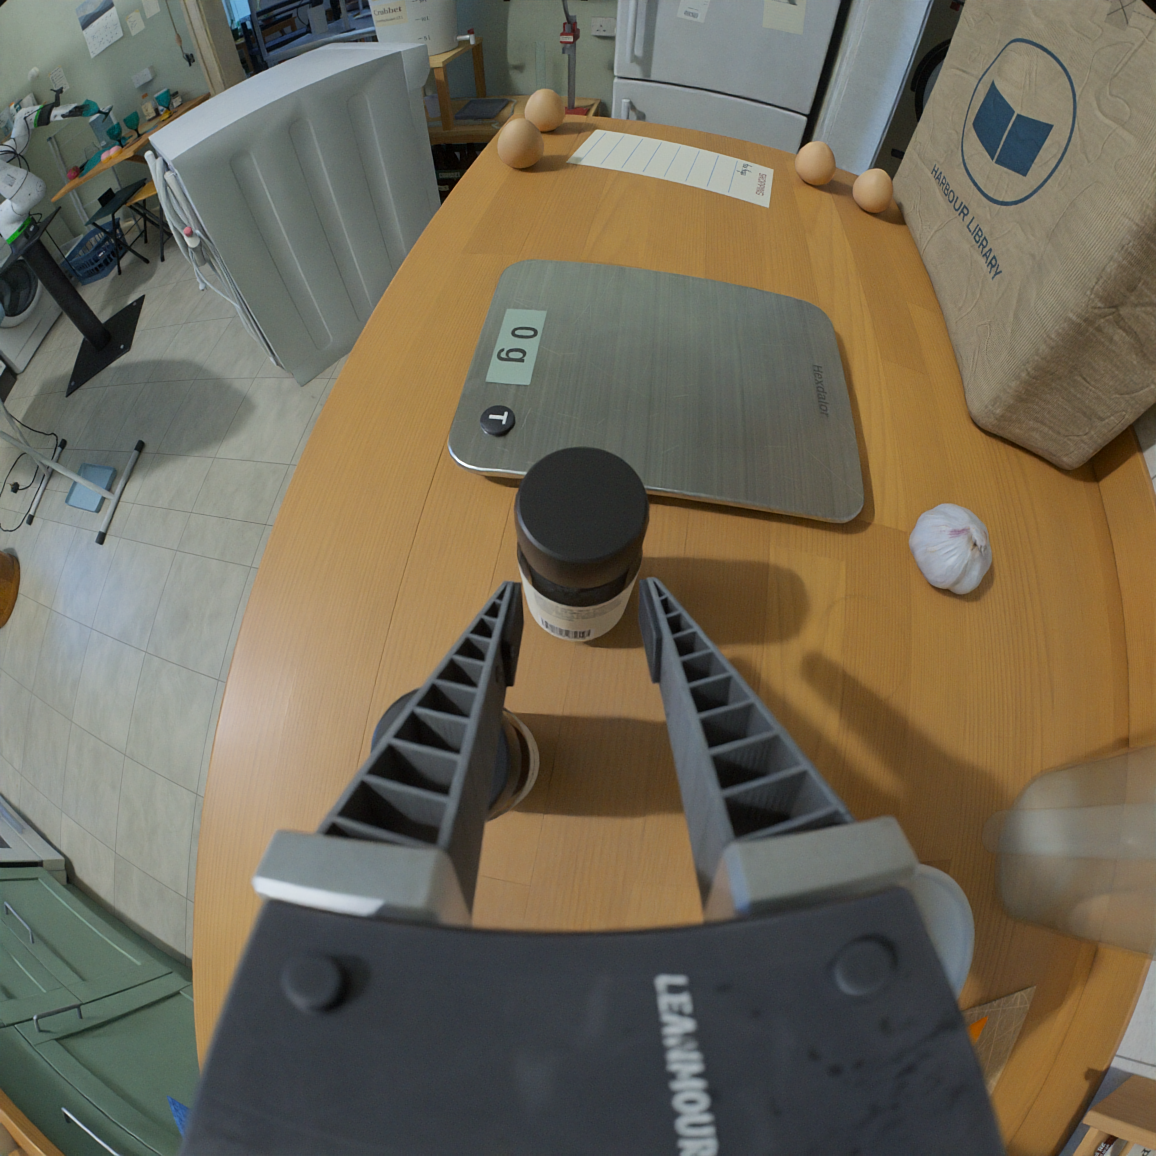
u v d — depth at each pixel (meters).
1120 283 0.130
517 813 0.222
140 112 1.126
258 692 0.236
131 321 1.578
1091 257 0.135
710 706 0.104
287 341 1.235
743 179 0.387
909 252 0.367
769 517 0.269
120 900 0.899
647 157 0.394
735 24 0.713
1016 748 0.227
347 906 0.053
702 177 0.383
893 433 0.290
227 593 1.198
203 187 0.692
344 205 1.013
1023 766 0.223
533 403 0.268
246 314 1.163
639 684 0.241
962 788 0.221
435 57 1.051
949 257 0.304
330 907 0.052
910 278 0.351
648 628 0.132
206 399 1.407
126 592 1.192
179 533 1.252
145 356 1.505
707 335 0.287
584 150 0.396
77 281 1.813
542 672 0.242
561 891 0.211
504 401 0.268
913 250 0.369
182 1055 0.474
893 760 0.228
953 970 0.115
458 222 0.351
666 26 0.767
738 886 0.055
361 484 0.272
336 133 0.814
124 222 1.836
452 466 0.276
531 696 0.239
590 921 0.206
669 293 0.298
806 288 0.332
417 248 0.340
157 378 1.457
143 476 1.318
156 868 0.950
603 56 1.239
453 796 0.074
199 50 0.909
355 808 0.074
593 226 0.348
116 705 1.086
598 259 0.333
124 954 0.683
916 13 0.455
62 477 1.332
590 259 0.333
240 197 0.785
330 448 0.280
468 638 0.122
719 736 0.095
